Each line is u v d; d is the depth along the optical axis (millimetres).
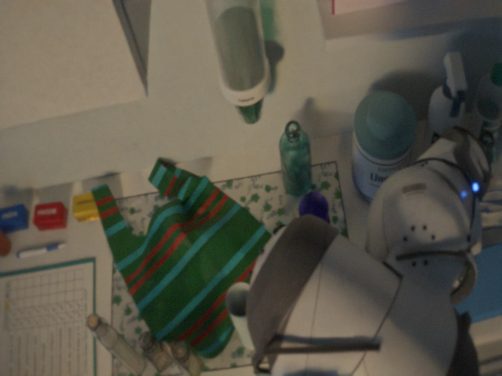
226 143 1160
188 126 1101
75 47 500
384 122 968
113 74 535
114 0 473
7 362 995
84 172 1168
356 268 428
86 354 999
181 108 1057
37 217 1112
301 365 410
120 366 989
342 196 1123
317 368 407
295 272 420
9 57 493
